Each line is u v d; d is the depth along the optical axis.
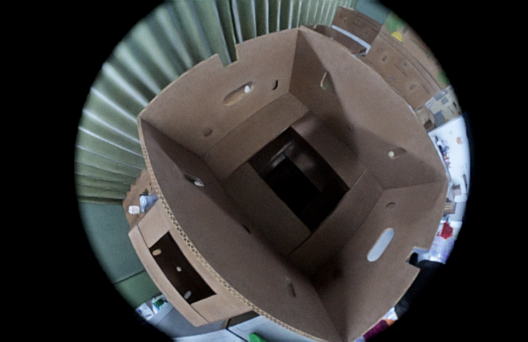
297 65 0.278
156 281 0.246
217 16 0.681
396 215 0.203
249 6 0.727
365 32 0.553
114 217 1.077
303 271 0.269
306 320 0.087
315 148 0.354
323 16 1.266
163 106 0.149
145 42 0.444
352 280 0.166
